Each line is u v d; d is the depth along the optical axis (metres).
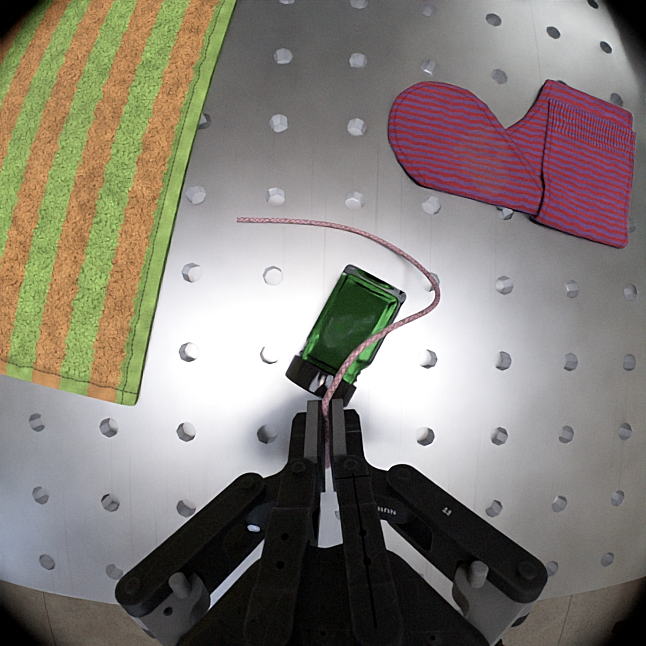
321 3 0.239
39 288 0.223
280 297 0.235
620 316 0.247
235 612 0.094
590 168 0.240
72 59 0.226
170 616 0.098
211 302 0.233
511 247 0.243
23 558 0.223
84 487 0.227
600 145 0.241
